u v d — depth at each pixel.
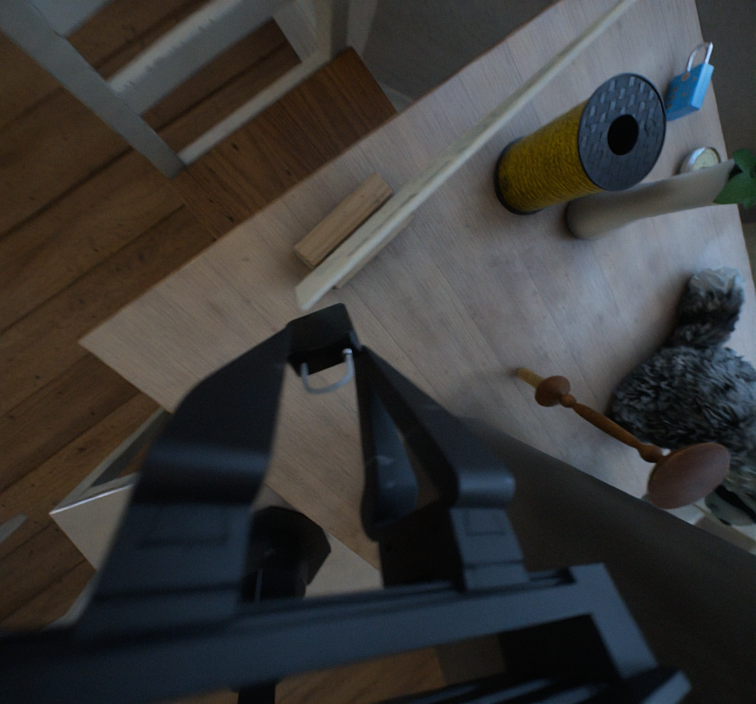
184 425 0.055
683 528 0.167
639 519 0.174
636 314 0.409
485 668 0.165
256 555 0.482
